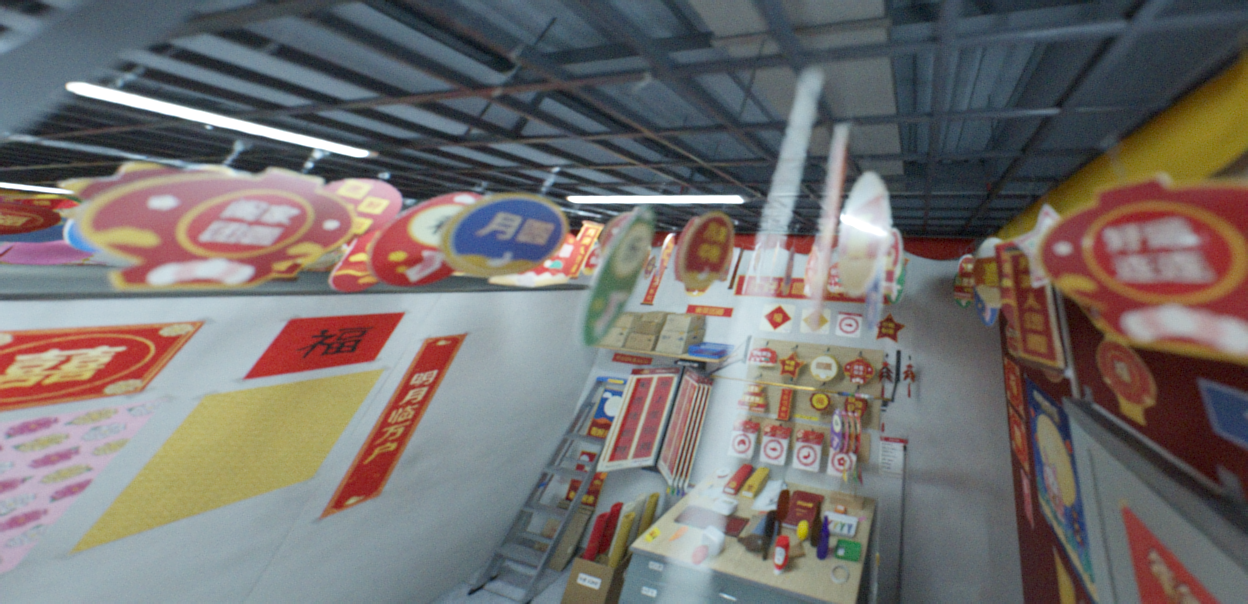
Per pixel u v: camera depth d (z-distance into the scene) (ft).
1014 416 6.109
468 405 6.421
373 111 3.179
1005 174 3.835
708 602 4.626
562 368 8.116
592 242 5.511
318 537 4.825
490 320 6.734
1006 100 6.238
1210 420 2.048
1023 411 5.602
